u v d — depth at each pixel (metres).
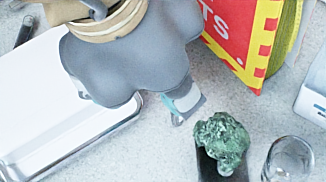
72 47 0.354
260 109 0.565
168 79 0.355
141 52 0.340
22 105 0.519
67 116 0.516
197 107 0.407
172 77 0.355
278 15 0.430
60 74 0.530
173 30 0.355
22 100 0.521
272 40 0.465
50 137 0.534
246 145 0.460
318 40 0.595
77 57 0.353
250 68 0.538
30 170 0.536
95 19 0.293
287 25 0.483
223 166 0.508
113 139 0.561
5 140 0.507
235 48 0.538
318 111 0.525
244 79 0.569
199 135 0.485
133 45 0.338
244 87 0.577
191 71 0.589
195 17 0.366
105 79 0.357
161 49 0.343
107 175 0.545
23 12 0.639
